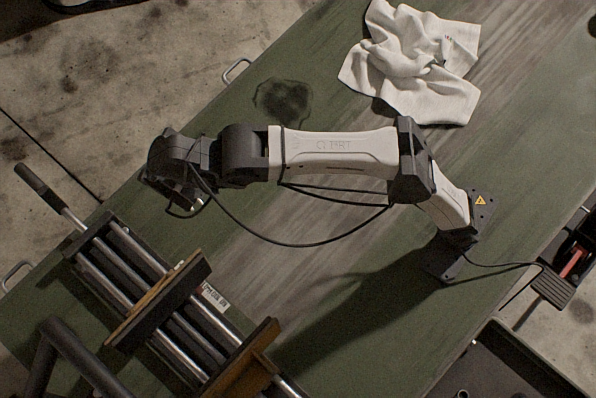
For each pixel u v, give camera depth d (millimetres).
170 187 1163
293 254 1460
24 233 2058
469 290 1433
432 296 1430
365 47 1596
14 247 2045
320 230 1476
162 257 1462
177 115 2172
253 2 2298
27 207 2083
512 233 1469
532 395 1412
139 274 1446
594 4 1642
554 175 1509
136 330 1278
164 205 1498
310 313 1421
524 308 1972
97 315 1425
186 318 1416
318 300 1429
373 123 1552
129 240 1435
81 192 2096
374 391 1372
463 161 1522
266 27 2267
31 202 2088
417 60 1546
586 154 1524
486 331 1454
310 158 1038
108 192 2095
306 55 1608
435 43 1574
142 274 1446
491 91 1573
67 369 1392
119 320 1421
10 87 2209
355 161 1044
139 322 1262
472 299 1427
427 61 1548
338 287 1438
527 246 1460
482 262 1451
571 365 1921
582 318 1961
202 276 1365
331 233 1473
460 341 1400
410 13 1592
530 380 1422
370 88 1575
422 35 1563
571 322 1958
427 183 1099
